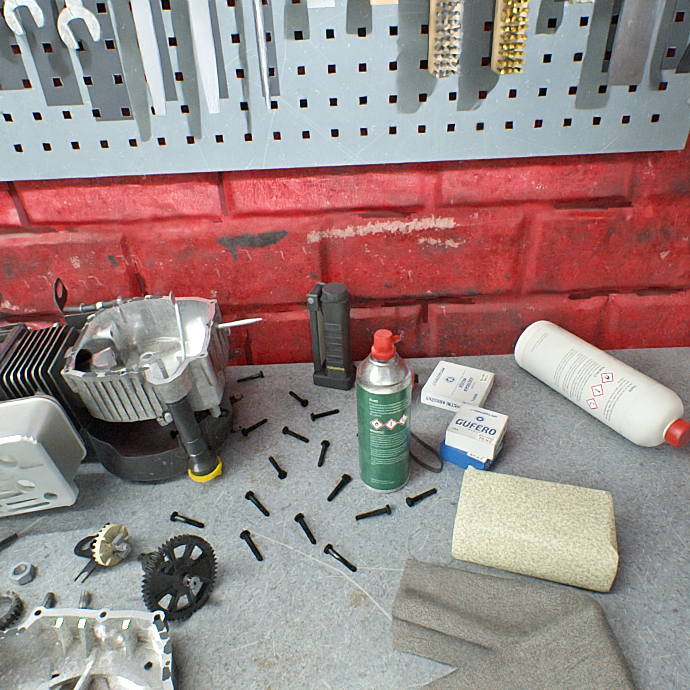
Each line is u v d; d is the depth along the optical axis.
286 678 0.519
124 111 0.754
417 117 0.733
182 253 0.856
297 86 0.711
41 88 0.708
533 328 0.852
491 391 0.857
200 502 0.699
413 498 0.679
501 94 0.719
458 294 0.900
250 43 0.685
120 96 0.714
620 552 0.614
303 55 0.692
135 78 0.703
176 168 0.764
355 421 0.812
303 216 0.837
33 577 0.620
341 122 0.735
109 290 0.892
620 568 0.598
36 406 0.620
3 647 0.519
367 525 0.660
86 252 0.858
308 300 0.803
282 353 0.957
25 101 0.716
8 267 0.868
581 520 0.578
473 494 0.612
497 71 0.672
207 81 0.665
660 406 0.697
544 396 0.841
